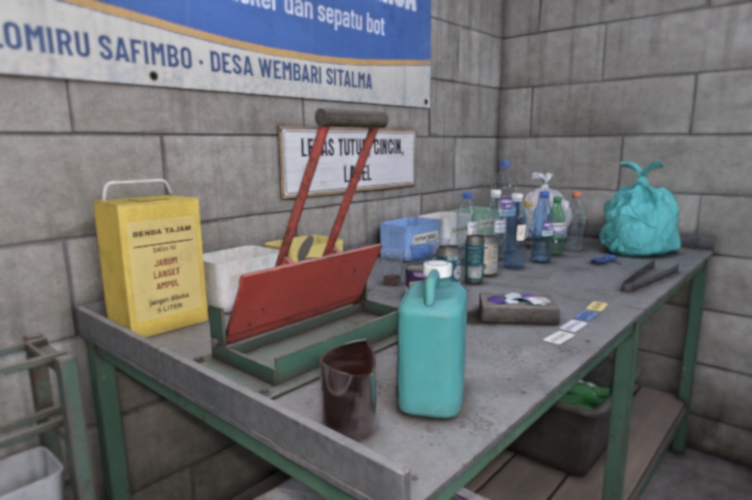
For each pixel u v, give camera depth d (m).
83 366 1.131
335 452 0.596
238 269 1.197
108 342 0.998
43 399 0.916
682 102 1.878
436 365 0.704
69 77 1.029
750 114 1.754
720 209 1.855
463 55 2.068
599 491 1.466
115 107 1.109
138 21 1.114
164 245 1.056
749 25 1.719
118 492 1.169
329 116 0.808
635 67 1.959
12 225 0.997
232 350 0.890
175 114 1.210
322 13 1.483
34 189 1.017
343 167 1.629
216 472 1.434
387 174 1.793
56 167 1.040
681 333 2.004
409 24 1.782
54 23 0.996
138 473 1.260
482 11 2.129
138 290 1.029
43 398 0.916
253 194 1.403
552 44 2.144
